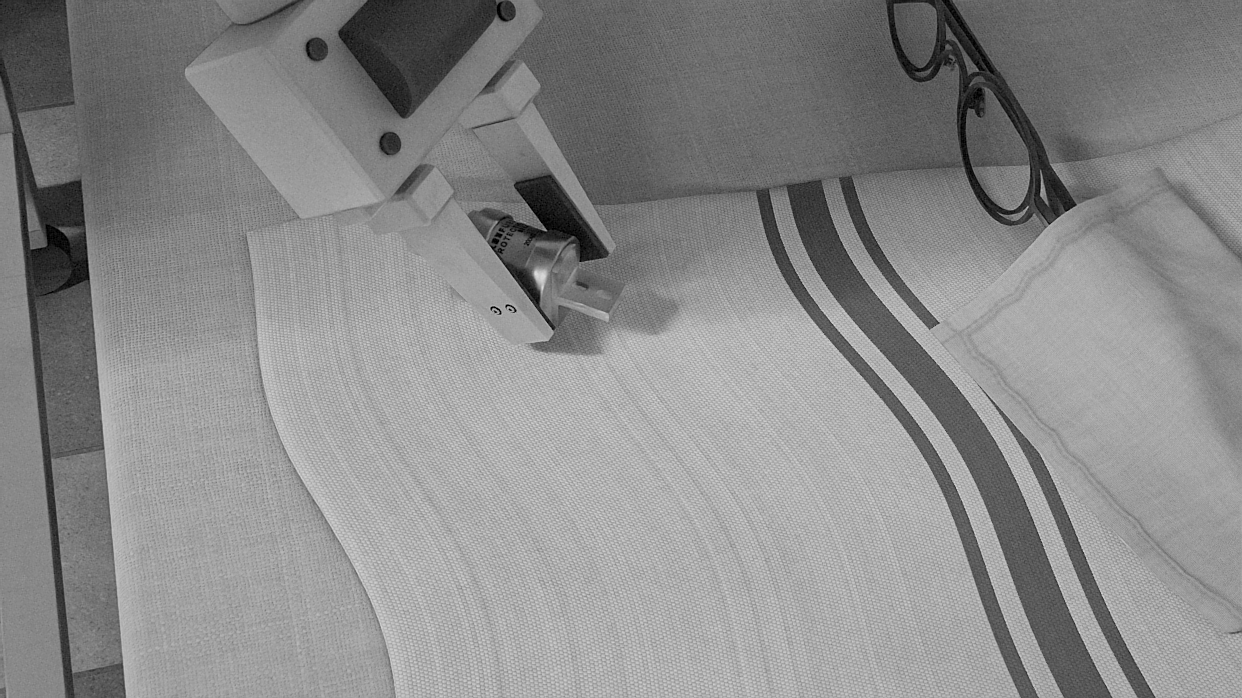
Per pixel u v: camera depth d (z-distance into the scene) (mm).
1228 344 586
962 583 540
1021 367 591
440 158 638
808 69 679
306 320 586
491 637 517
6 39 1896
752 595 532
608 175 638
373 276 600
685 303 602
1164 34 705
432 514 543
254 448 555
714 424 571
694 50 682
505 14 558
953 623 531
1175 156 660
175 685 503
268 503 543
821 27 695
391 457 555
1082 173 652
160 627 514
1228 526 556
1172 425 567
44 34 1905
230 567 528
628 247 615
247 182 625
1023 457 570
